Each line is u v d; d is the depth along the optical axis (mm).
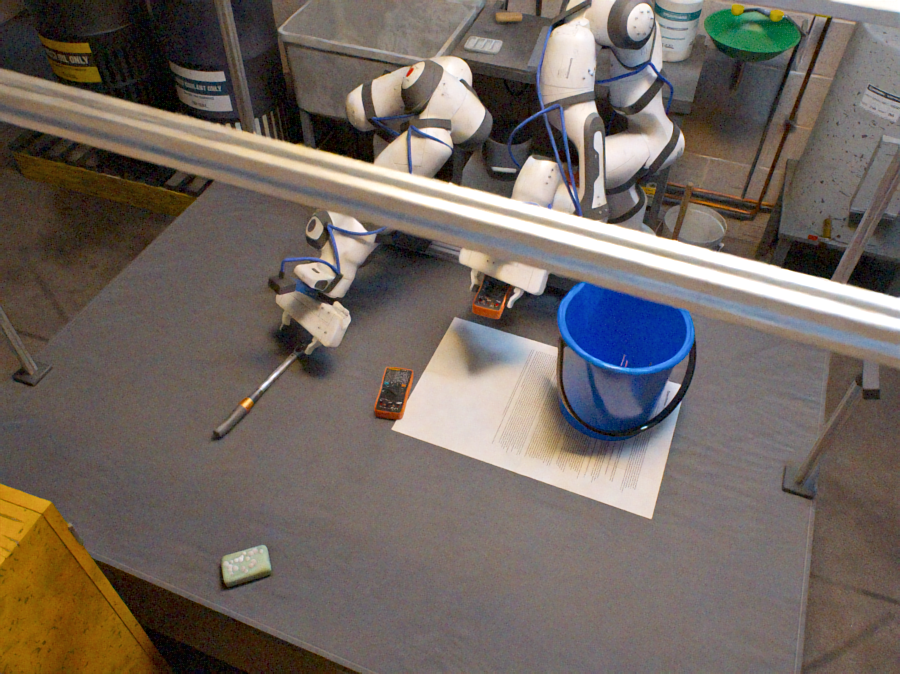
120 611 1396
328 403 1722
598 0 1501
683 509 1557
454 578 1448
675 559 1483
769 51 2377
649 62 1581
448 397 1739
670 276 486
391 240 1775
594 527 1525
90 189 3409
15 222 3299
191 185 3222
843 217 2535
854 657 2117
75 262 3136
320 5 2935
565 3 1574
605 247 497
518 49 2647
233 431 1665
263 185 570
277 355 1815
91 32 3085
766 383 1786
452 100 1576
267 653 1865
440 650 1357
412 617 1396
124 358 1800
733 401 1748
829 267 3204
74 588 1246
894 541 2357
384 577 1446
